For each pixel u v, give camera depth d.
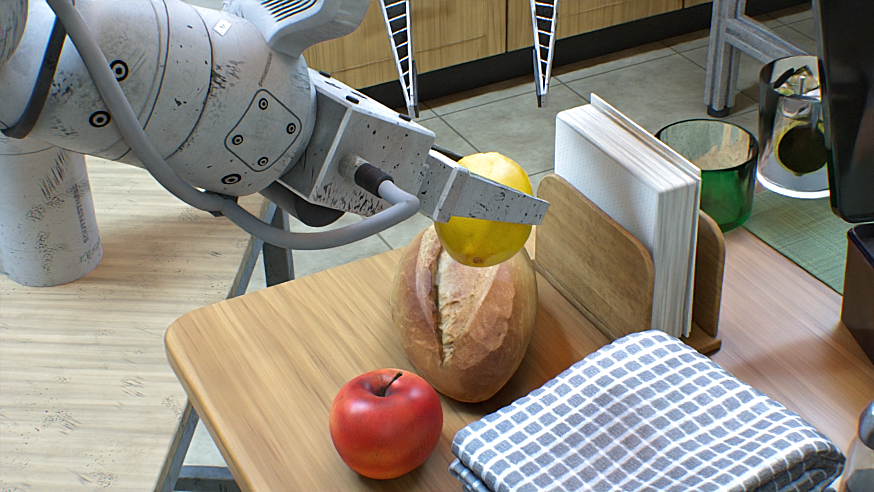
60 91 0.490
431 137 0.604
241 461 0.826
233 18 0.552
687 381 0.771
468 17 2.701
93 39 0.478
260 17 0.559
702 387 0.765
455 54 2.731
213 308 0.961
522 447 0.738
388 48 2.649
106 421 1.081
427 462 0.819
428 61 2.708
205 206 0.563
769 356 0.898
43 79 0.481
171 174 0.523
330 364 0.903
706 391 0.762
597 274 0.906
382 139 0.584
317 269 2.319
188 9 0.532
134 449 1.051
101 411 1.091
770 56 2.537
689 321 0.897
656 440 0.730
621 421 0.745
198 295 1.226
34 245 1.219
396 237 2.398
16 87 0.500
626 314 0.885
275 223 1.468
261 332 0.935
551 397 0.769
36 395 1.111
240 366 0.904
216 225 1.327
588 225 0.898
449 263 0.866
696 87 2.865
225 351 0.918
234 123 0.535
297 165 0.580
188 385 0.896
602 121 0.903
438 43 2.698
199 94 0.520
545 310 0.948
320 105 0.576
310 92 0.562
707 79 2.727
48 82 0.482
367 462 0.783
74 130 0.500
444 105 2.826
